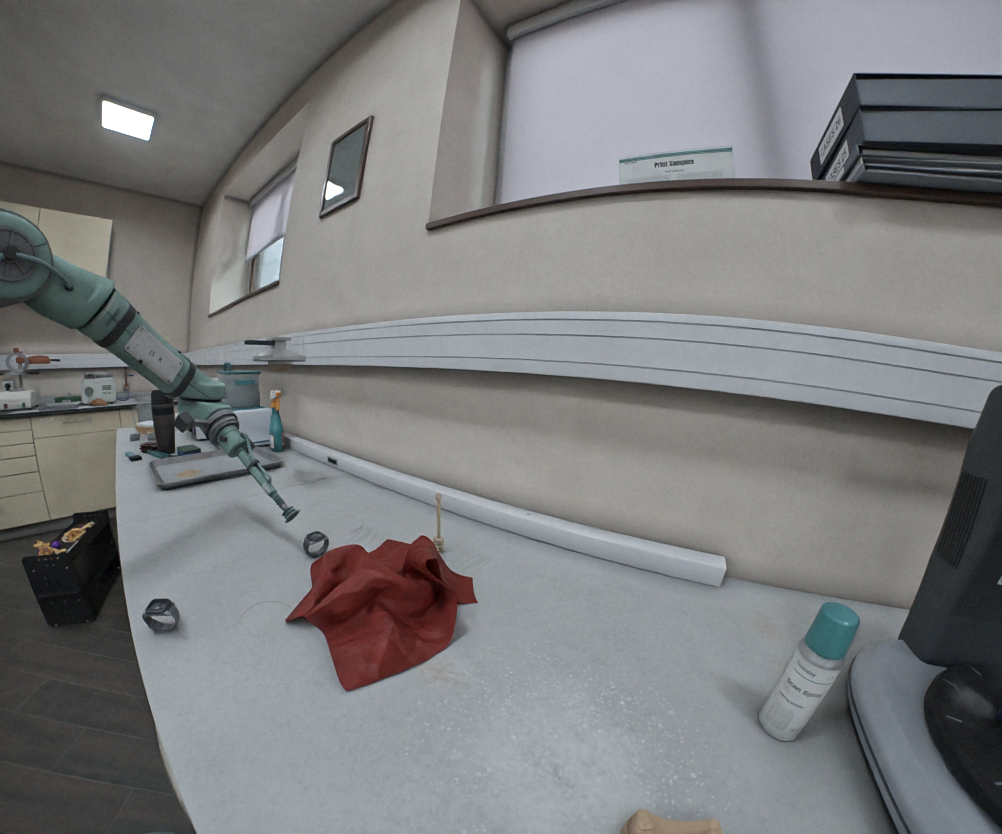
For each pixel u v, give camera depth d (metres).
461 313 0.735
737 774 0.172
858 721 0.167
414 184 0.775
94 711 0.530
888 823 0.096
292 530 0.573
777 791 0.148
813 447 0.409
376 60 0.830
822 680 0.176
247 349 1.325
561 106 0.756
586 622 0.401
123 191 1.593
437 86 0.703
